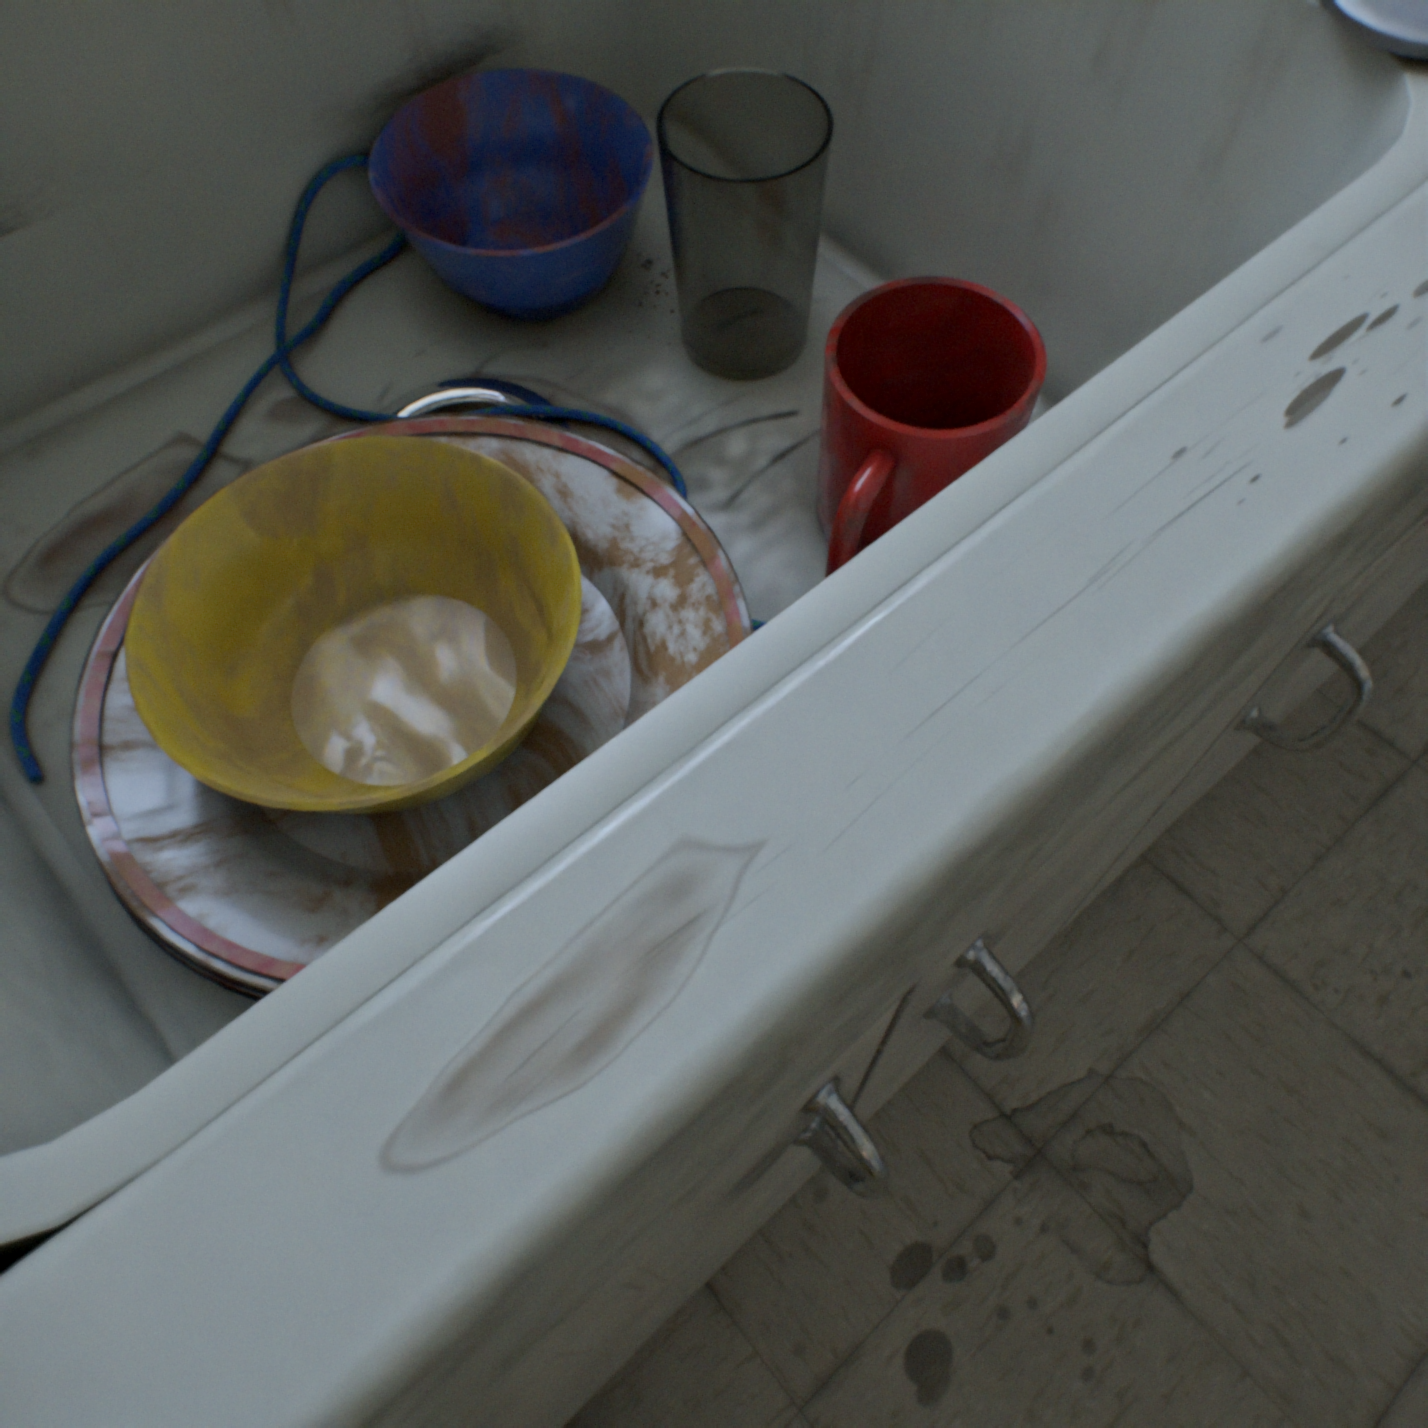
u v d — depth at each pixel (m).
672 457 0.520
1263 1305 1.002
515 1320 0.223
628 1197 0.217
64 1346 0.185
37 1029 0.315
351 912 0.383
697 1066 0.204
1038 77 0.442
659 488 0.459
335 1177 0.196
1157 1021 1.117
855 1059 0.495
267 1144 0.198
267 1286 0.188
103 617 0.433
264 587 0.425
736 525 0.501
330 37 0.508
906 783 0.231
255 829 0.404
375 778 0.412
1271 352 0.288
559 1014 0.208
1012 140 0.466
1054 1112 1.076
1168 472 0.269
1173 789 0.725
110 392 0.537
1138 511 0.264
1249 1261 1.018
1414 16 0.338
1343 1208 1.039
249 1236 0.191
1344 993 1.131
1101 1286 1.008
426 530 0.439
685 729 0.238
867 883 0.220
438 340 0.556
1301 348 0.288
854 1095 0.646
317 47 0.507
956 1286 1.007
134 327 0.530
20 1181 0.197
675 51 0.593
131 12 0.456
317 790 0.395
